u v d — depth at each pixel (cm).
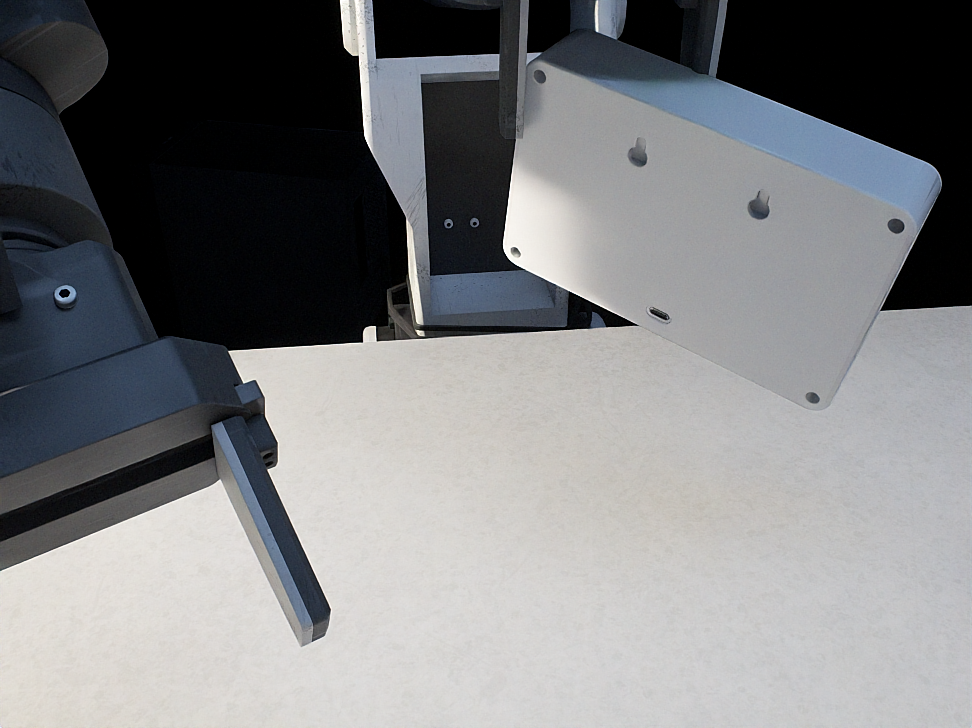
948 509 45.4
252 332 175.3
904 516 45.0
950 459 48.3
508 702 36.8
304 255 163.3
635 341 57.1
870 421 50.9
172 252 169.1
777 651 38.7
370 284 173.7
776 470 47.7
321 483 46.9
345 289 165.4
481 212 66.9
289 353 56.0
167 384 25.2
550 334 57.7
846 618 40.0
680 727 35.8
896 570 42.2
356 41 58.7
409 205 60.6
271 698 36.9
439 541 43.8
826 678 37.6
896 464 48.0
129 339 25.9
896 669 37.9
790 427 50.5
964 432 50.1
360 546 43.5
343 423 50.7
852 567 42.4
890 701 36.7
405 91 58.0
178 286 173.1
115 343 25.8
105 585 41.5
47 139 28.7
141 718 36.0
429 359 55.6
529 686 37.4
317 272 164.7
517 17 35.3
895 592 41.2
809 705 36.6
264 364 55.1
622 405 52.0
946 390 53.1
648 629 39.6
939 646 38.8
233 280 169.6
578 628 39.7
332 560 42.8
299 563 25.1
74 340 25.6
